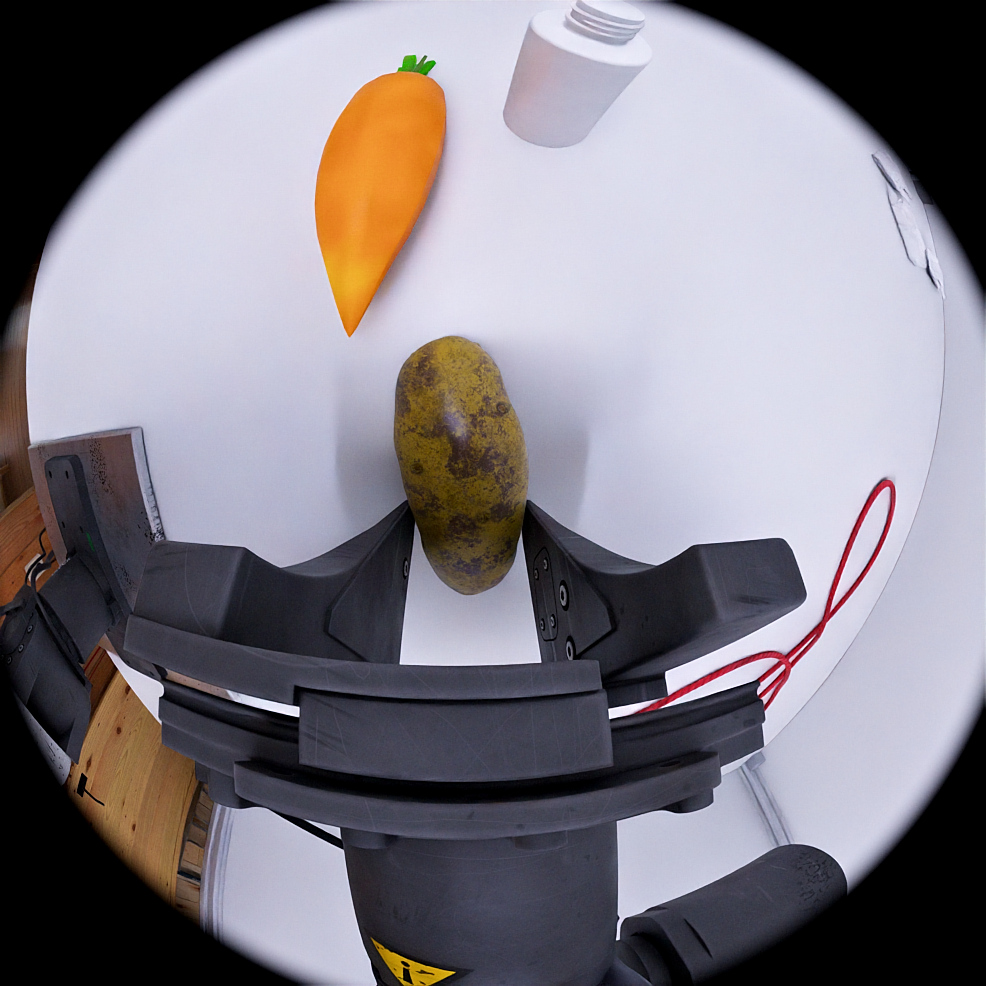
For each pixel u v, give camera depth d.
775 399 0.152
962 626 0.111
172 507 0.140
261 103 0.056
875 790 0.142
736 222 0.111
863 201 0.084
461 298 0.123
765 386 0.148
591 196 0.107
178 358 0.111
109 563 0.134
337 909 0.203
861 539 0.218
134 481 0.120
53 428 0.095
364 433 0.140
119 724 0.617
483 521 0.123
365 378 0.131
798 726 0.381
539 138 0.088
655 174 0.101
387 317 0.122
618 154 0.097
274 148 0.076
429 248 0.113
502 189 0.104
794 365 0.144
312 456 0.141
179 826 0.644
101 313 0.082
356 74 0.061
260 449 0.136
